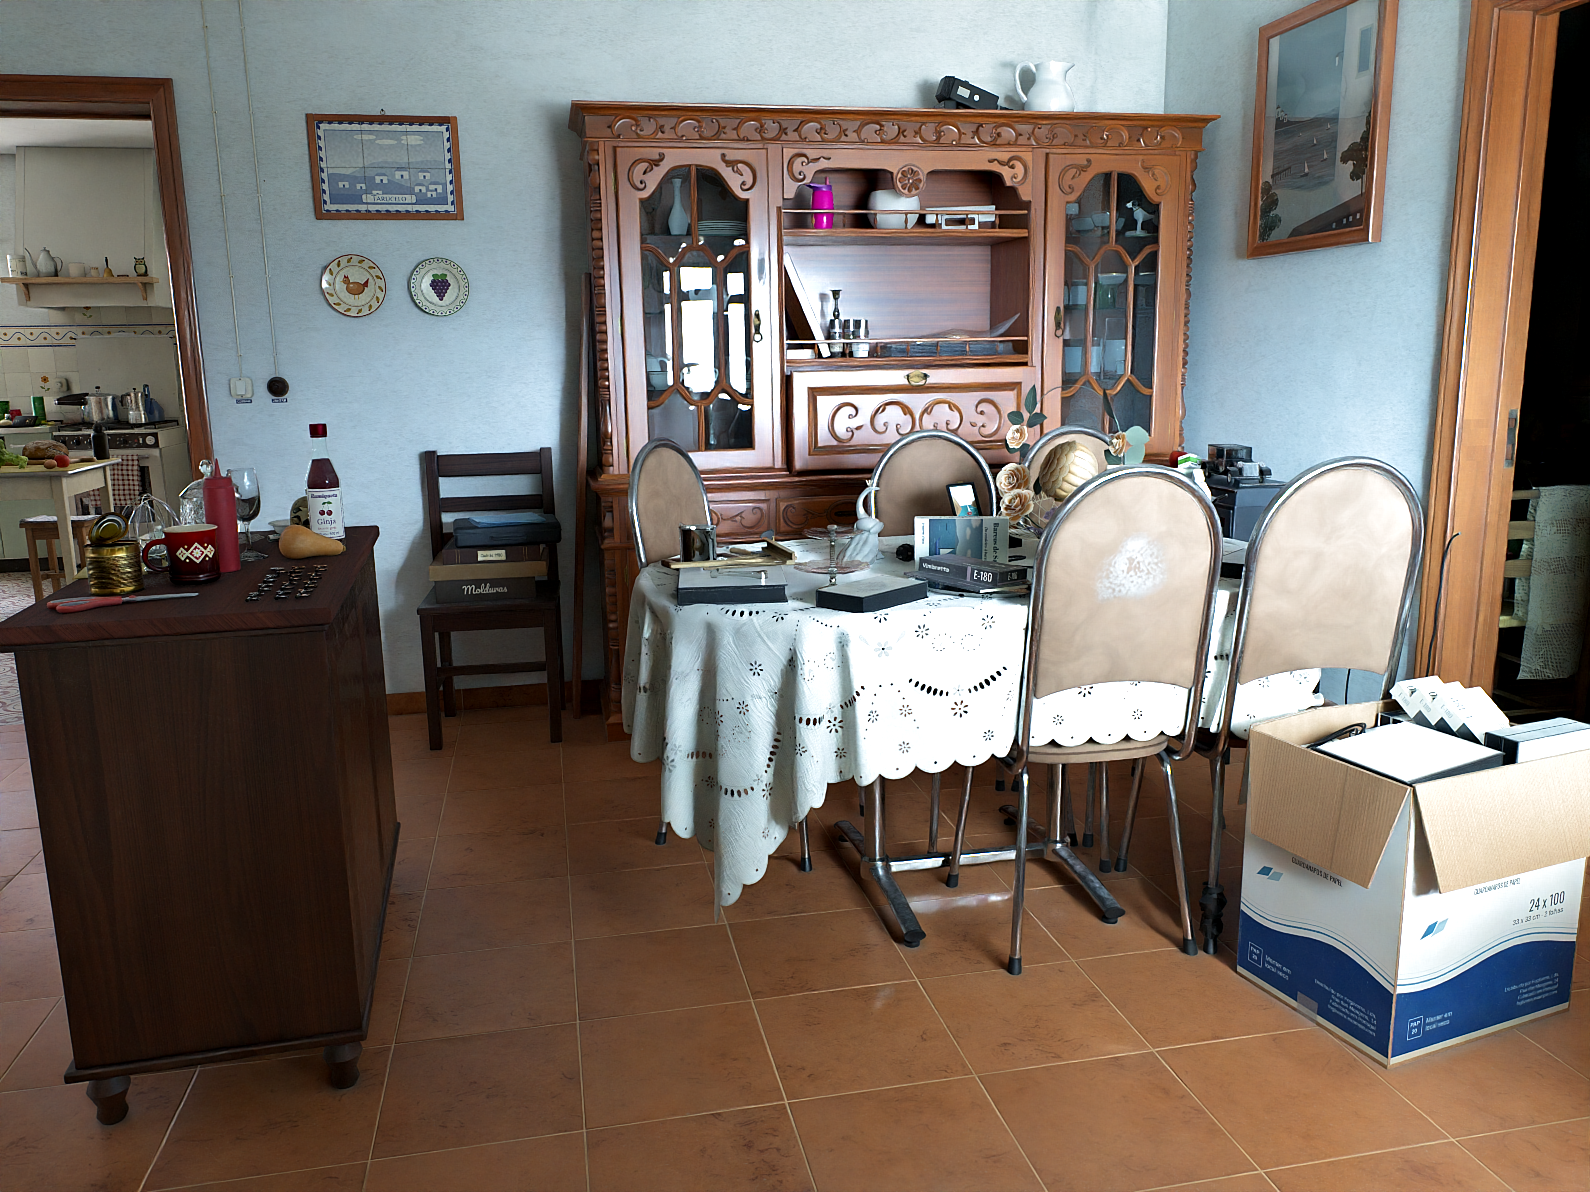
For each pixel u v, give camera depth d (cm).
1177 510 221.8
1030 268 402.1
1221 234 409.3
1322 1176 181.2
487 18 390.7
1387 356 332.9
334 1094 205.9
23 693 181.4
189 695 187.3
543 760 375.6
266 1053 199.7
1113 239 404.0
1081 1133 192.1
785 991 236.6
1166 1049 214.7
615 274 375.7
